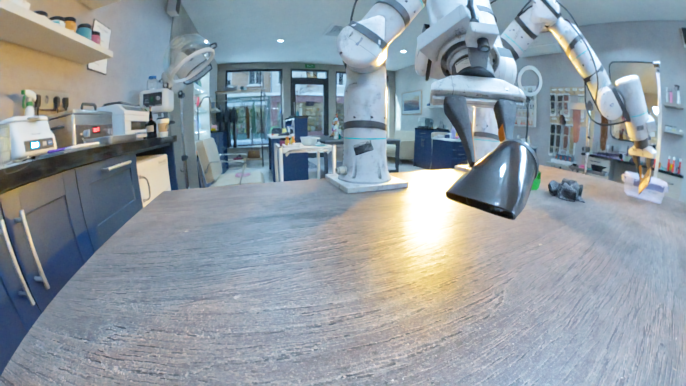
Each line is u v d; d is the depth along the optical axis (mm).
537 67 2734
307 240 373
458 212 482
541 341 139
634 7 814
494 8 2269
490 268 271
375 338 182
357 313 215
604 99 445
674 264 122
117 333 140
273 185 719
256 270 285
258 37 3840
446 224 423
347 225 431
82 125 573
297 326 197
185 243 338
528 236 344
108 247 285
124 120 872
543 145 2883
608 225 325
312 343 177
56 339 93
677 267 112
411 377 139
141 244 315
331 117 6480
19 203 200
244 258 311
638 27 980
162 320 175
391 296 239
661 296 97
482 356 145
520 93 254
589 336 118
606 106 447
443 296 231
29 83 391
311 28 3608
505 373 122
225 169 5055
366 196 608
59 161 332
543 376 105
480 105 282
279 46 4471
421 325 193
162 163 1166
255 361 153
